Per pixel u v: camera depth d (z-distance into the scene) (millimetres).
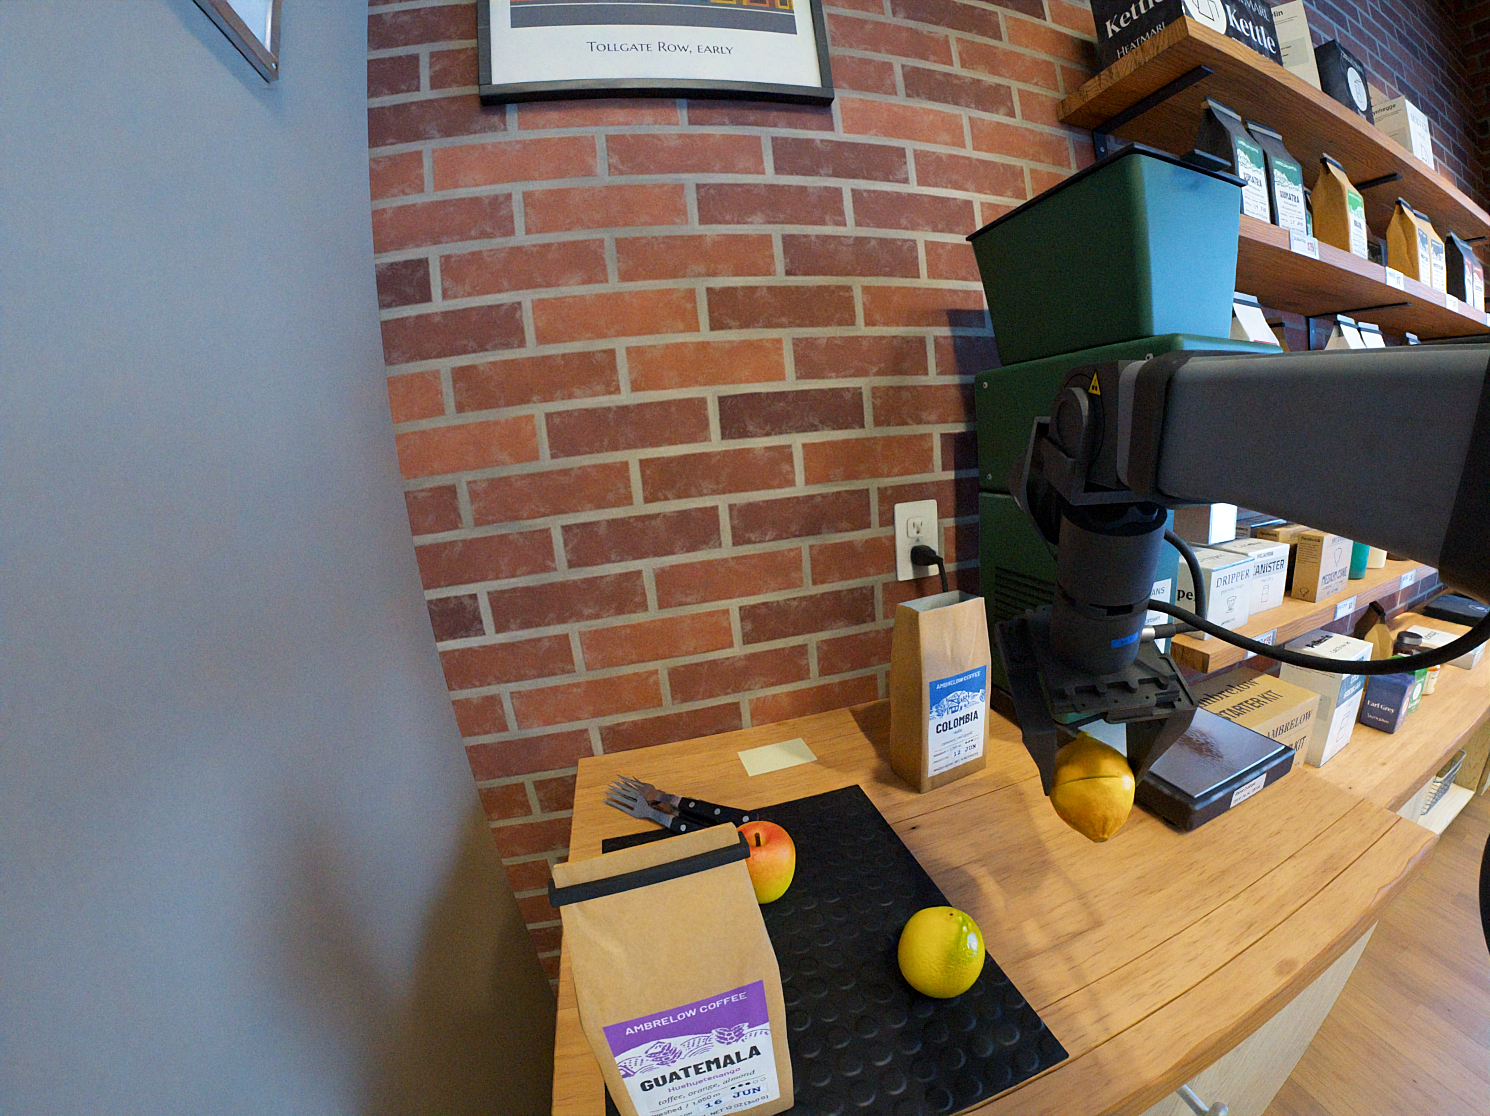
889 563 763
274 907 259
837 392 698
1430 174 633
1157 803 450
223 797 244
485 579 640
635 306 619
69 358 169
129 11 162
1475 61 986
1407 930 819
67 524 169
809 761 656
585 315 608
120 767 180
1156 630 303
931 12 616
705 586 707
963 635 546
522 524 638
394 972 367
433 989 419
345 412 463
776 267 648
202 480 265
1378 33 856
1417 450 86
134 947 159
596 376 626
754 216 628
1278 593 738
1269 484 136
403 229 537
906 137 649
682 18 538
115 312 195
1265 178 560
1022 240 527
